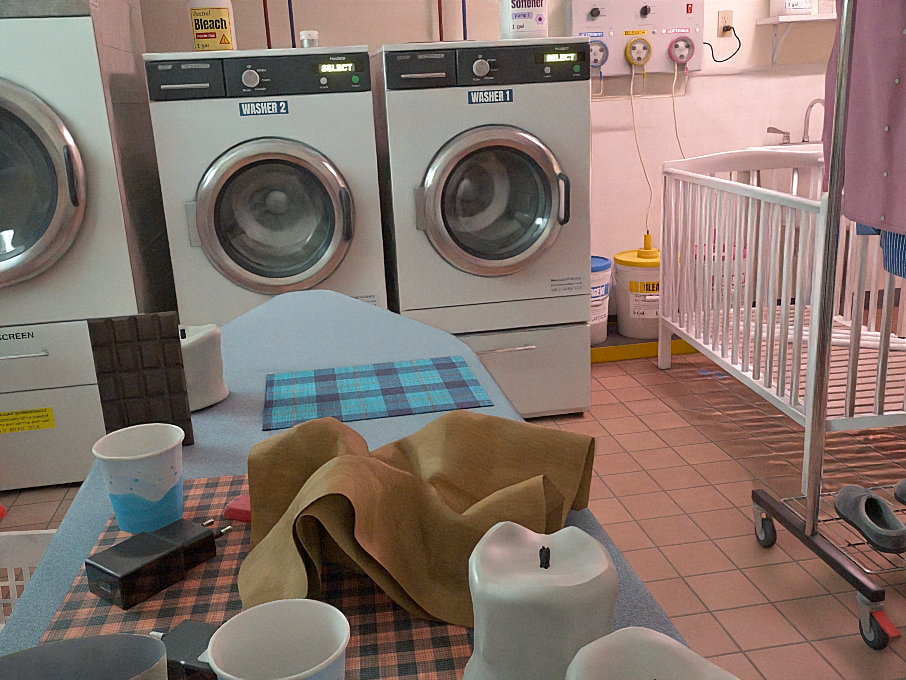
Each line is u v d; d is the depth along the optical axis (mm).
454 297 3006
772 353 2713
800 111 4155
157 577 524
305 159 2751
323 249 2853
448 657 454
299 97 2745
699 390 3447
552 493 503
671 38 3871
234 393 890
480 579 400
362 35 3722
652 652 338
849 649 1862
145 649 361
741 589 2096
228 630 389
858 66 1914
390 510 505
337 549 510
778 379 2658
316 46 2874
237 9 3611
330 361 982
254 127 2745
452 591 497
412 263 2948
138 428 633
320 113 2769
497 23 3807
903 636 1897
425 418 795
